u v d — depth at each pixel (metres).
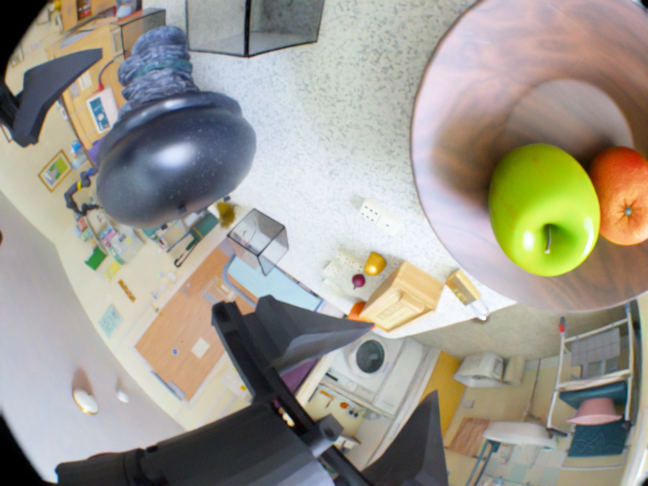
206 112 0.161
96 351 1.364
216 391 2.000
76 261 1.860
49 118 0.869
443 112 0.107
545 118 0.099
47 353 0.592
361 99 0.176
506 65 0.078
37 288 0.856
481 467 1.124
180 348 2.072
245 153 0.214
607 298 0.098
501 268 0.159
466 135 0.121
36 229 1.247
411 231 0.260
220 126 0.169
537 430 0.796
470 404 1.832
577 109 0.079
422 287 0.284
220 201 0.493
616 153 0.062
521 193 0.090
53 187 1.403
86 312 1.698
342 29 0.132
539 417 1.045
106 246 2.154
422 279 0.290
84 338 1.296
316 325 0.113
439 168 0.133
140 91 0.149
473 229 0.157
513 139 0.123
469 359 2.026
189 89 0.197
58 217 1.677
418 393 1.980
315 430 0.069
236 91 0.230
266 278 0.928
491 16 0.052
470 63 0.080
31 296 0.702
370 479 0.079
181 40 0.169
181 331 2.162
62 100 0.527
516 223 0.096
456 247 0.161
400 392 2.046
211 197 0.224
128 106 0.154
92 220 2.186
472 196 0.148
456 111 0.107
